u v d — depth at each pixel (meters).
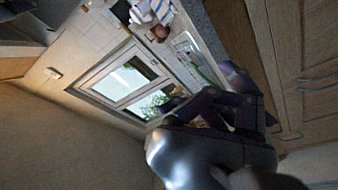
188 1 0.200
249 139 0.080
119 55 0.876
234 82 0.125
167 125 0.086
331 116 0.535
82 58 0.802
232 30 0.274
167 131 0.079
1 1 0.580
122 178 1.067
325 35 0.293
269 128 0.593
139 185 1.147
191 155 0.070
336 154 0.729
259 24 0.262
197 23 0.223
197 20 0.220
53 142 0.863
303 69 0.359
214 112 0.137
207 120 0.135
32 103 0.935
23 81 0.897
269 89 0.409
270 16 0.253
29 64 0.779
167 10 0.265
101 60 0.859
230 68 0.132
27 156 0.716
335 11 0.259
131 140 1.494
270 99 0.444
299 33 0.280
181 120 0.090
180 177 0.070
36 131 0.832
